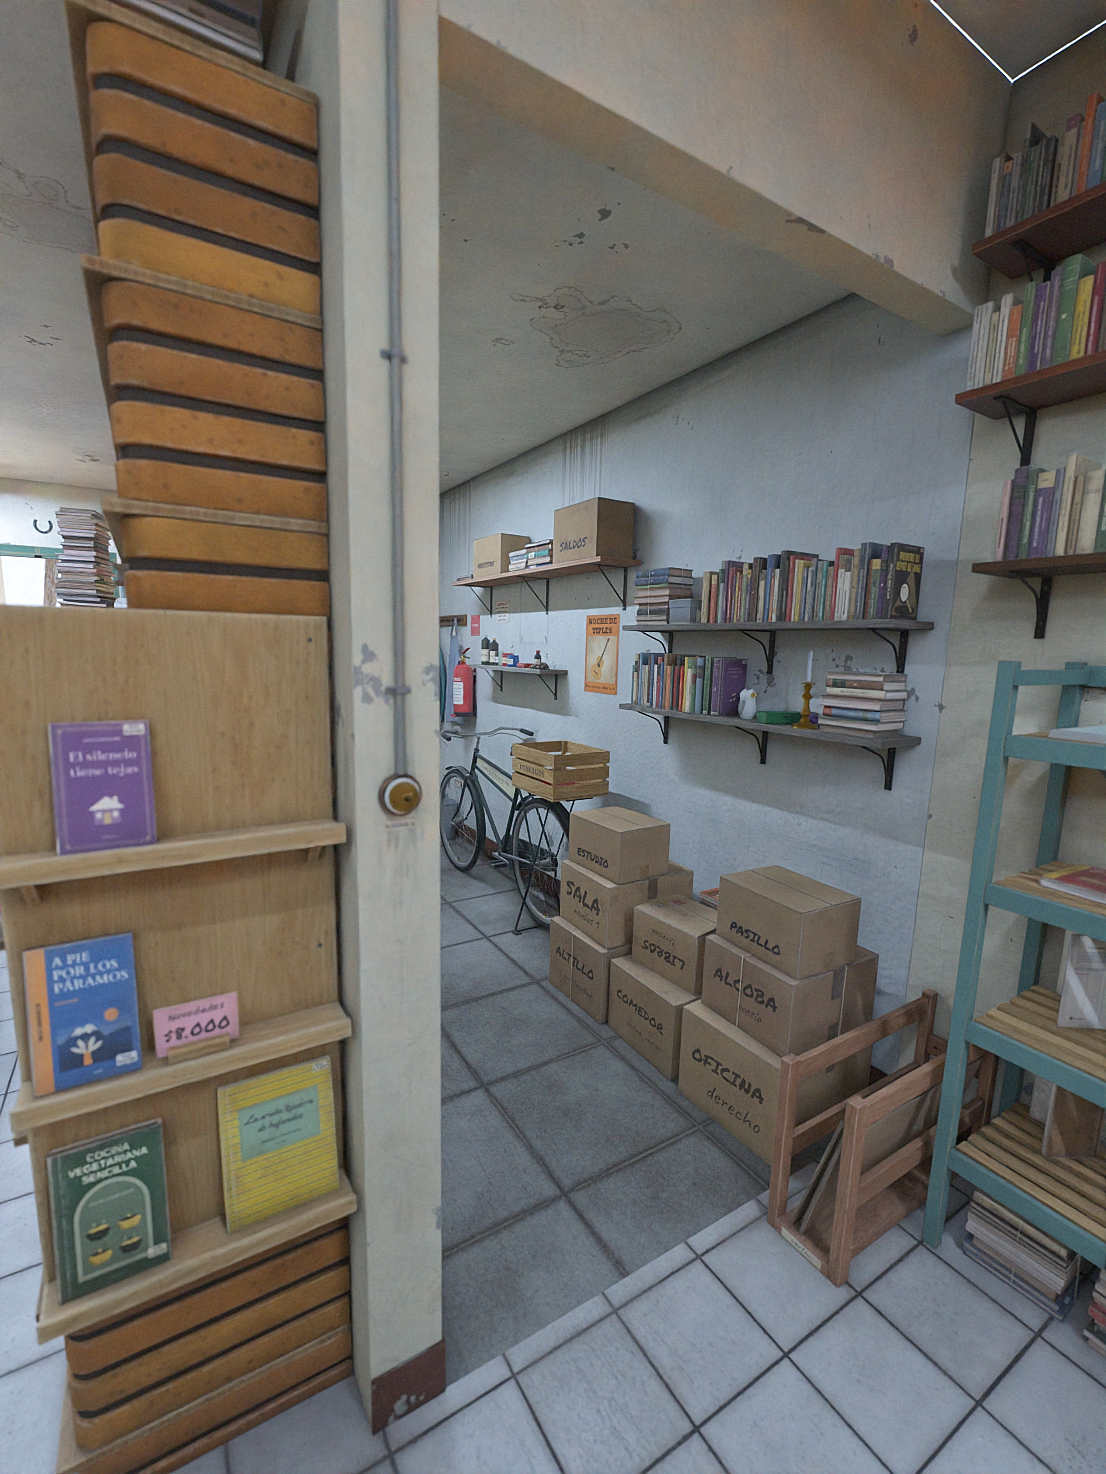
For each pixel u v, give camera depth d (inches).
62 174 68.22
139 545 39.85
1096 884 60.00
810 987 79.65
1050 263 67.72
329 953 49.19
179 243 38.51
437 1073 50.33
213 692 42.50
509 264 82.90
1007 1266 65.81
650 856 111.48
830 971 81.56
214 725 42.82
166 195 37.89
